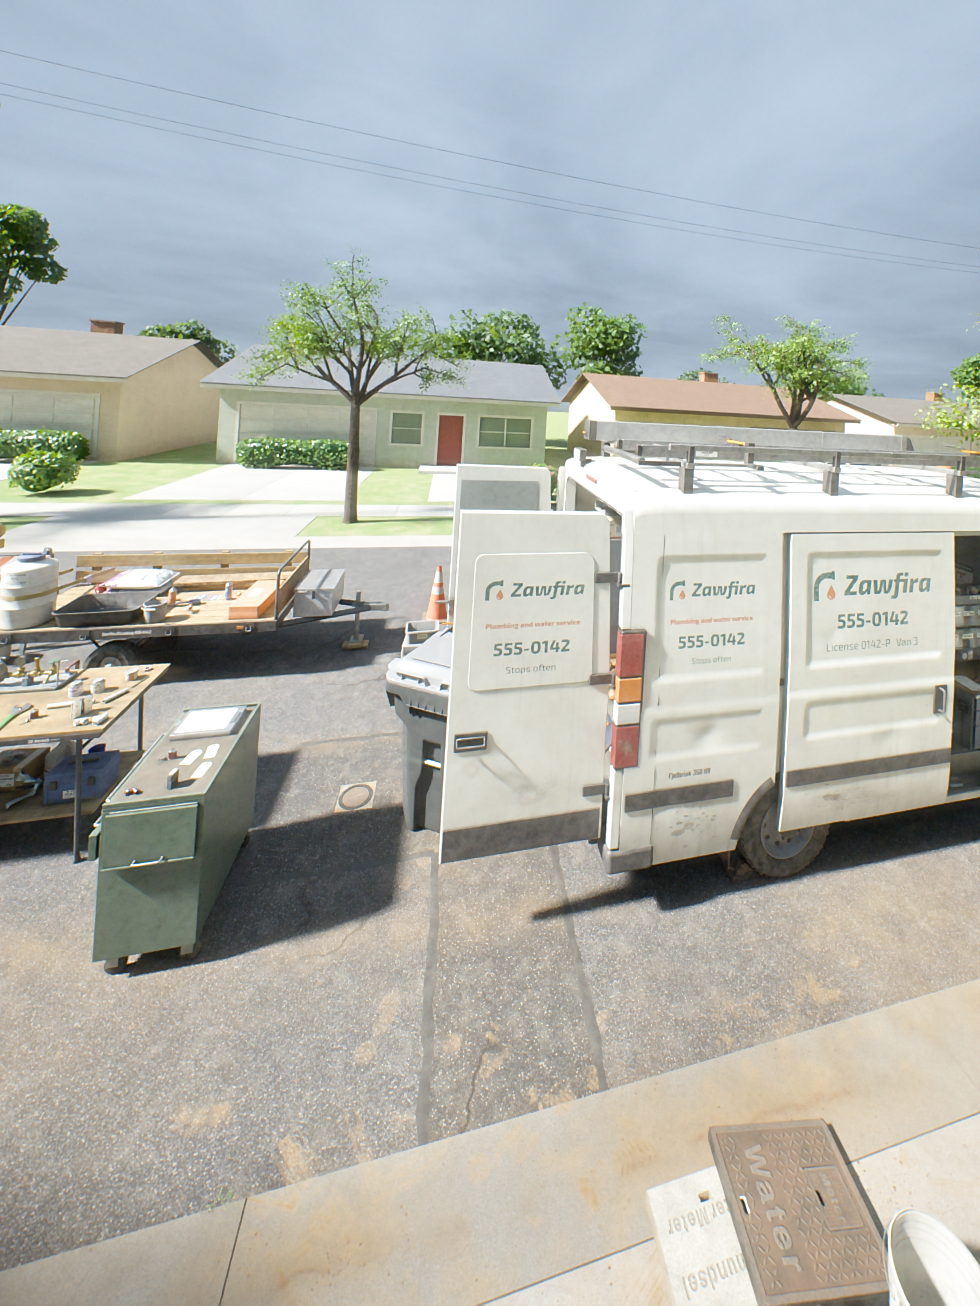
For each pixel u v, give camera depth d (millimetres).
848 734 3259
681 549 3010
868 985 2677
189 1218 1806
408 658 3512
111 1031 2305
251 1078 2178
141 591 5251
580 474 4204
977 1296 1581
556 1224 1843
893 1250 1656
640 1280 1731
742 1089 2239
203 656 5448
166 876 2535
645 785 2905
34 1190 1847
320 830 3409
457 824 2712
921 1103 2228
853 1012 2551
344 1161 1960
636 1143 2056
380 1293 1681
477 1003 2494
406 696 3380
